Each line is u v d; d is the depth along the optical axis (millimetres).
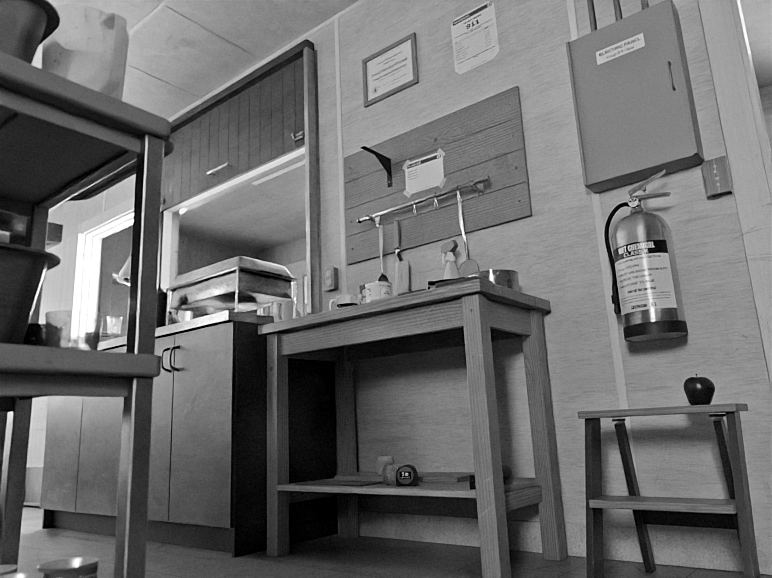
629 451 1769
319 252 3013
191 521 2383
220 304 2856
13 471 1045
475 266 2369
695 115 1955
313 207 3055
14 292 764
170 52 3469
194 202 3922
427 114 2709
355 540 2464
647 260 1826
